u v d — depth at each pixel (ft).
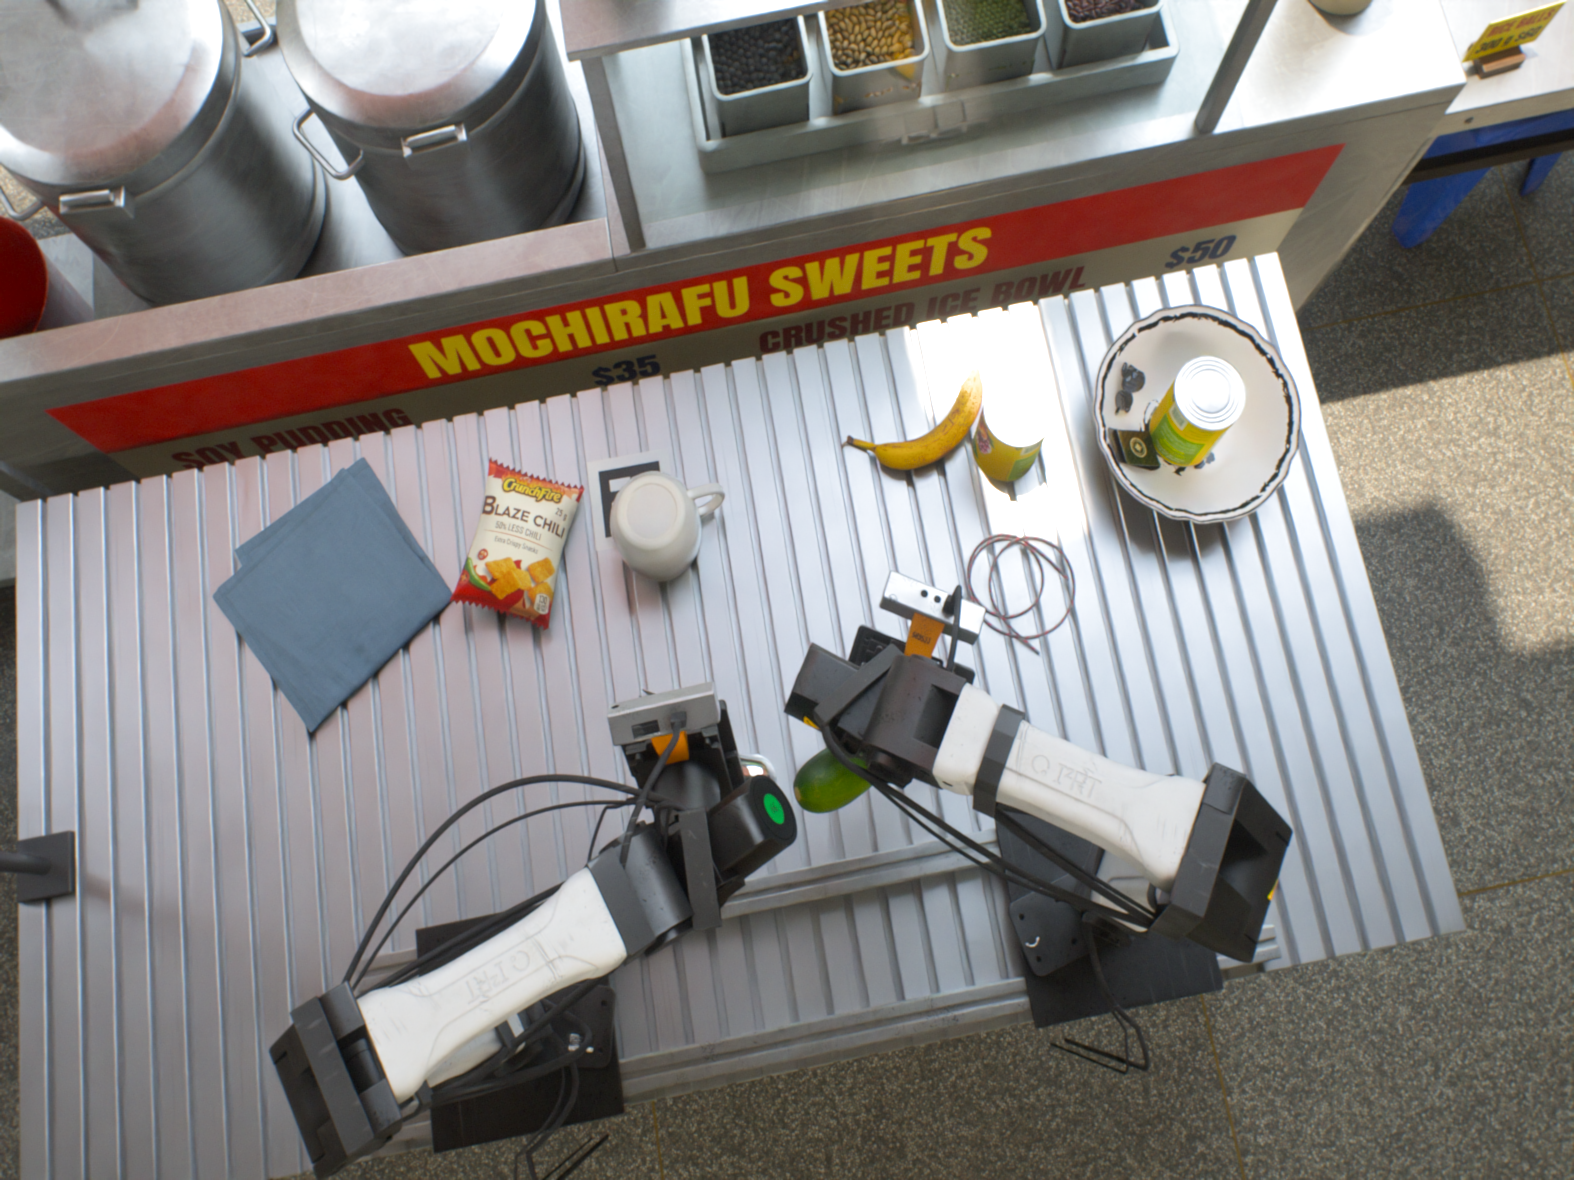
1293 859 4.192
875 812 4.277
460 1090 2.984
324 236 5.970
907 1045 4.129
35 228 7.791
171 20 4.901
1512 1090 6.308
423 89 4.790
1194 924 2.666
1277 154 4.752
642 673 4.461
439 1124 3.968
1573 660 6.820
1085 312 4.697
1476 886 6.552
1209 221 5.133
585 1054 3.973
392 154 4.949
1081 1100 6.366
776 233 4.560
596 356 5.155
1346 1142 6.276
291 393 4.937
